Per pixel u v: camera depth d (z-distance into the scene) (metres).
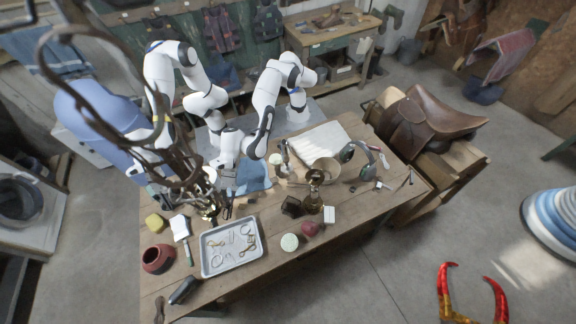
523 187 2.018
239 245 1.042
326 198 1.173
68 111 1.460
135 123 1.744
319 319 1.498
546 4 2.114
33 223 1.750
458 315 1.422
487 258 1.678
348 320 1.487
